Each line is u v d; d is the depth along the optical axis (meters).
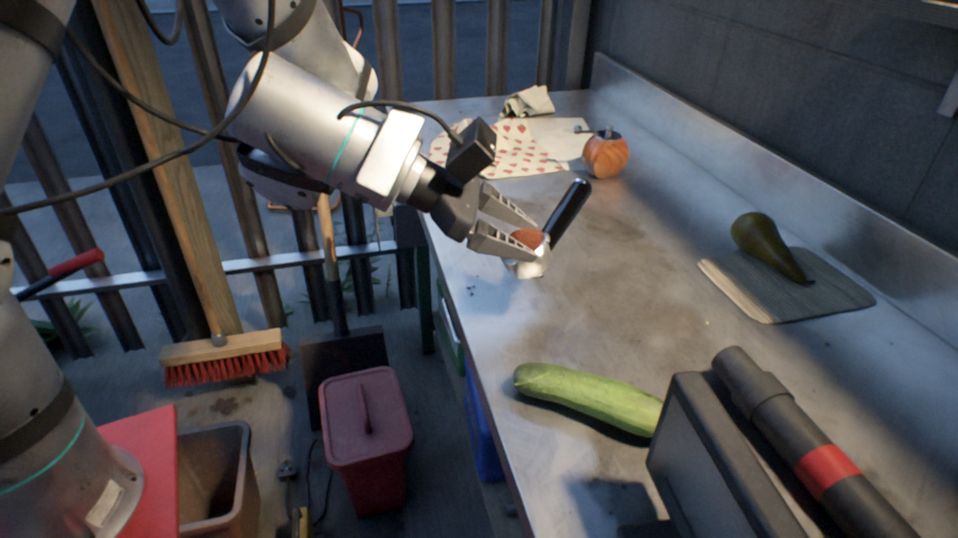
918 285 0.692
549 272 0.787
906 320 0.702
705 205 0.957
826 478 0.469
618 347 0.658
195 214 1.391
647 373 0.623
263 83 0.526
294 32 0.570
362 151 0.551
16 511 0.482
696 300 0.735
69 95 1.316
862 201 0.762
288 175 0.601
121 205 1.505
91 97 1.338
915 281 0.695
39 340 0.482
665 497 0.439
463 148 0.553
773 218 0.916
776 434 0.516
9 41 0.327
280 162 0.603
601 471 0.517
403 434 1.239
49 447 0.485
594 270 0.792
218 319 1.585
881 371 0.627
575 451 0.536
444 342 1.668
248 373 1.599
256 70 0.526
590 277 0.778
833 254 0.810
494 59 1.523
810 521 0.477
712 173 1.055
